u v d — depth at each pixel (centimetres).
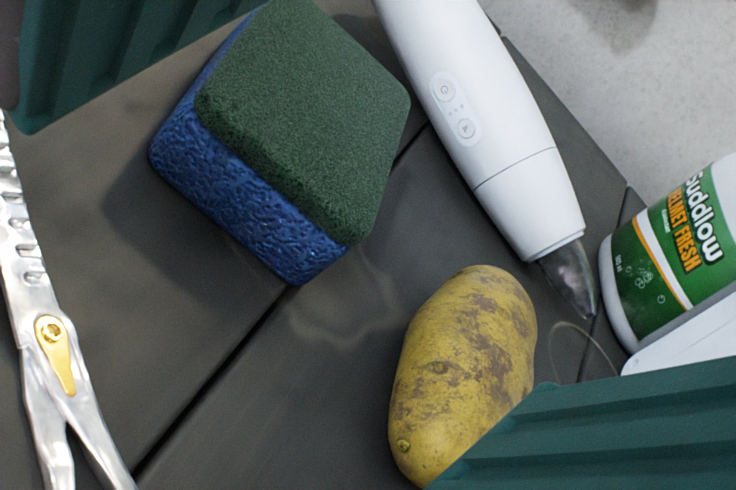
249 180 27.9
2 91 6.4
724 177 43.4
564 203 40.0
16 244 22.8
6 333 21.7
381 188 30.6
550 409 7.3
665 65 57.5
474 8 41.1
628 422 6.0
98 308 24.2
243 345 27.7
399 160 39.7
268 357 27.7
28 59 5.9
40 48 5.7
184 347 25.6
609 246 47.6
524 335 31.2
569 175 51.8
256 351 27.5
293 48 31.6
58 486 20.0
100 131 27.8
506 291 32.3
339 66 33.1
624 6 56.8
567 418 7.1
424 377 28.5
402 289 34.5
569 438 6.5
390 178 38.1
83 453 21.3
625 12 56.9
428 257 36.9
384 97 34.2
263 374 27.2
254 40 30.1
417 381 28.5
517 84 40.5
